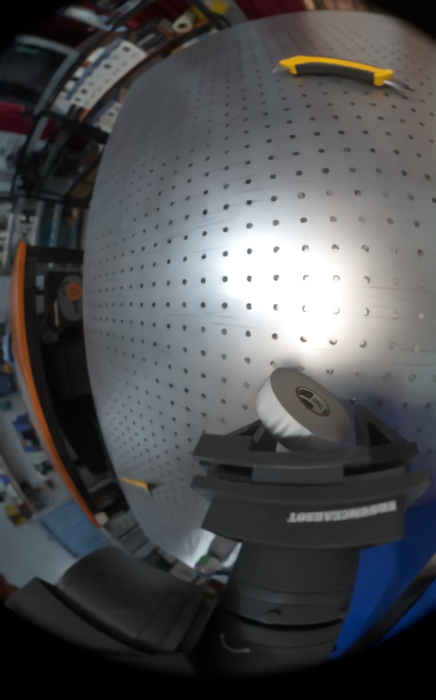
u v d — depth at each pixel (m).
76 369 0.570
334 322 0.147
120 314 0.285
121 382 0.305
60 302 0.572
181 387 0.235
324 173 0.132
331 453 0.066
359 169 0.116
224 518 0.058
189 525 0.287
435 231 0.092
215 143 0.179
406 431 0.116
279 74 0.118
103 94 0.491
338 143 0.118
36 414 0.369
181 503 0.281
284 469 0.071
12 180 0.912
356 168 0.117
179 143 0.204
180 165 0.206
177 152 0.207
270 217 0.163
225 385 0.204
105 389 0.343
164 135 0.217
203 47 0.152
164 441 0.269
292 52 0.093
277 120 0.140
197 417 0.228
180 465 0.259
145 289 0.250
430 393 0.105
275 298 0.170
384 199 0.111
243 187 0.171
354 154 0.114
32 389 0.371
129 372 0.288
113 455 0.389
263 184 0.161
